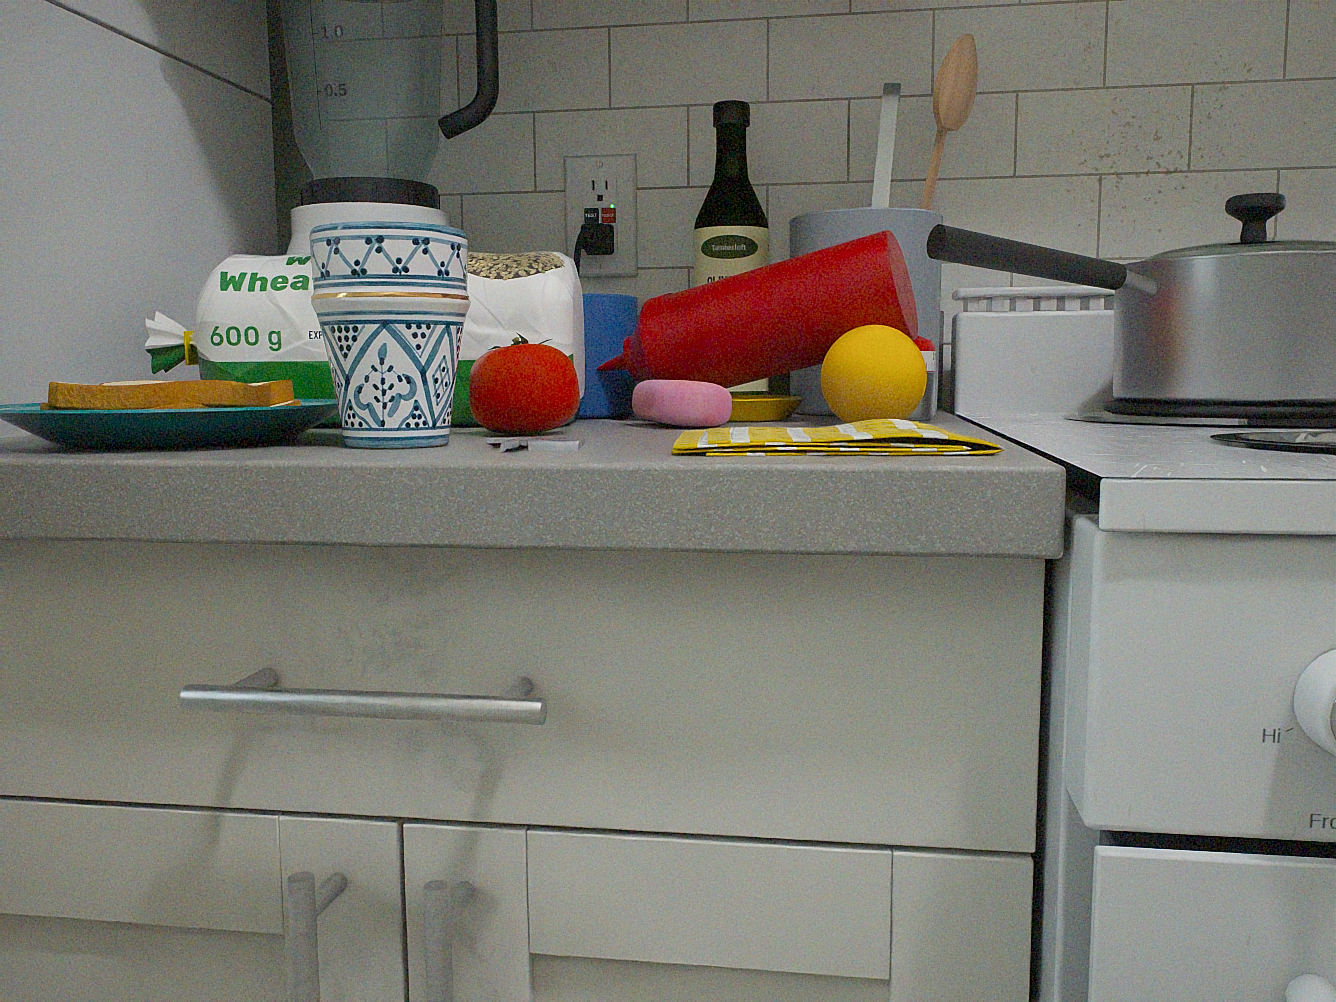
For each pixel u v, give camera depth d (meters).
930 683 0.505
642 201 1.093
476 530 0.492
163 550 0.555
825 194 1.066
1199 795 0.421
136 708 0.568
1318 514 0.397
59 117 0.768
